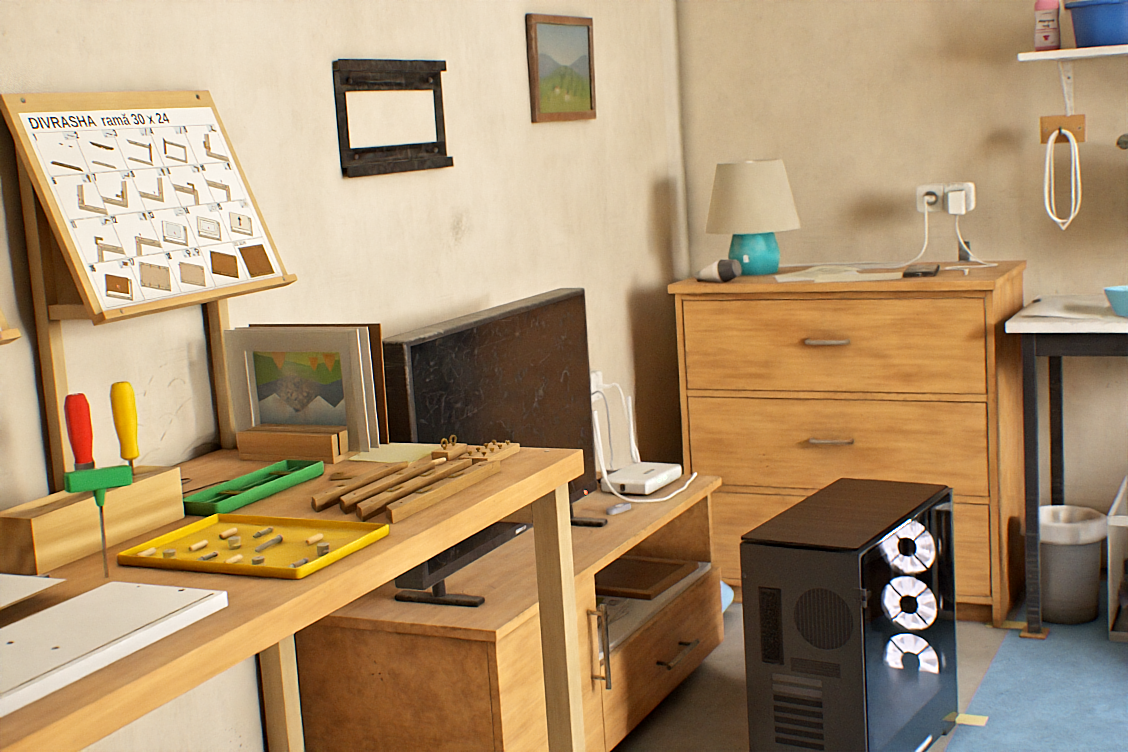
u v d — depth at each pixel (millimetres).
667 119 4388
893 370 3775
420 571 2661
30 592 1734
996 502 3723
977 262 4032
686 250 4531
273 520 2029
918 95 4190
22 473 2192
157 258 2264
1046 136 3935
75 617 1640
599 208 3972
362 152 2966
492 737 2637
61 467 2221
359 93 2962
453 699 2658
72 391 2280
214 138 2486
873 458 3833
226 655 1604
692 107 4468
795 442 3913
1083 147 4034
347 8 2923
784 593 2799
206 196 2414
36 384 2215
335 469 2361
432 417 2680
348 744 2771
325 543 1872
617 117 4070
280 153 2736
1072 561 3724
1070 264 4096
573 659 2434
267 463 2437
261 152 2686
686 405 4024
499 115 3476
